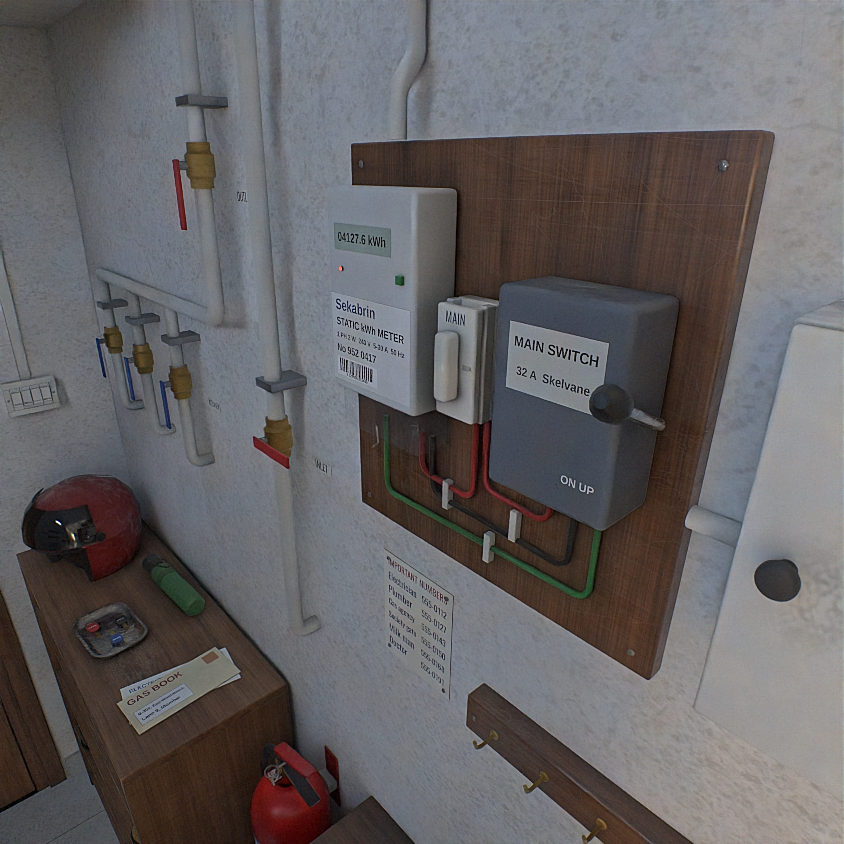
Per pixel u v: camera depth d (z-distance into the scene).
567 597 0.541
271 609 1.168
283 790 1.049
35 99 1.346
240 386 1.004
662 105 0.391
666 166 0.379
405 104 0.519
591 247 0.433
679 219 0.381
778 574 0.300
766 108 0.347
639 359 0.374
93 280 1.521
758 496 0.317
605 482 0.402
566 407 0.410
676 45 0.374
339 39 0.606
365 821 0.997
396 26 0.545
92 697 1.126
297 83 0.677
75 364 1.577
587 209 0.428
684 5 0.365
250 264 0.869
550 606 0.560
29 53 1.312
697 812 0.519
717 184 0.359
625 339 0.364
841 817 0.421
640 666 0.498
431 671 0.785
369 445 0.718
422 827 0.930
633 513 0.465
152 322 1.208
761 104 0.349
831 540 0.295
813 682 0.319
